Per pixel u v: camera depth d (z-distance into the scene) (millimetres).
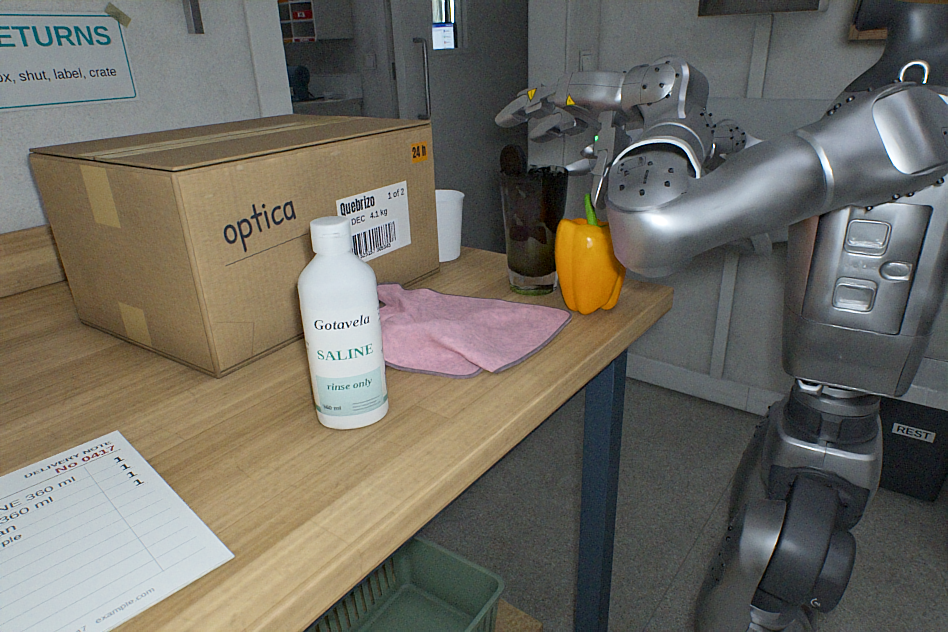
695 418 2092
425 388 581
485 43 2573
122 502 443
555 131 751
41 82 836
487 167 2767
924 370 1737
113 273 655
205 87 1017
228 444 508
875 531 1595
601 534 910
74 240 679
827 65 1665
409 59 2218
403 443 502
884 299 557
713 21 1794
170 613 356
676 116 554
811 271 586
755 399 2086
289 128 761
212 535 410
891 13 537
